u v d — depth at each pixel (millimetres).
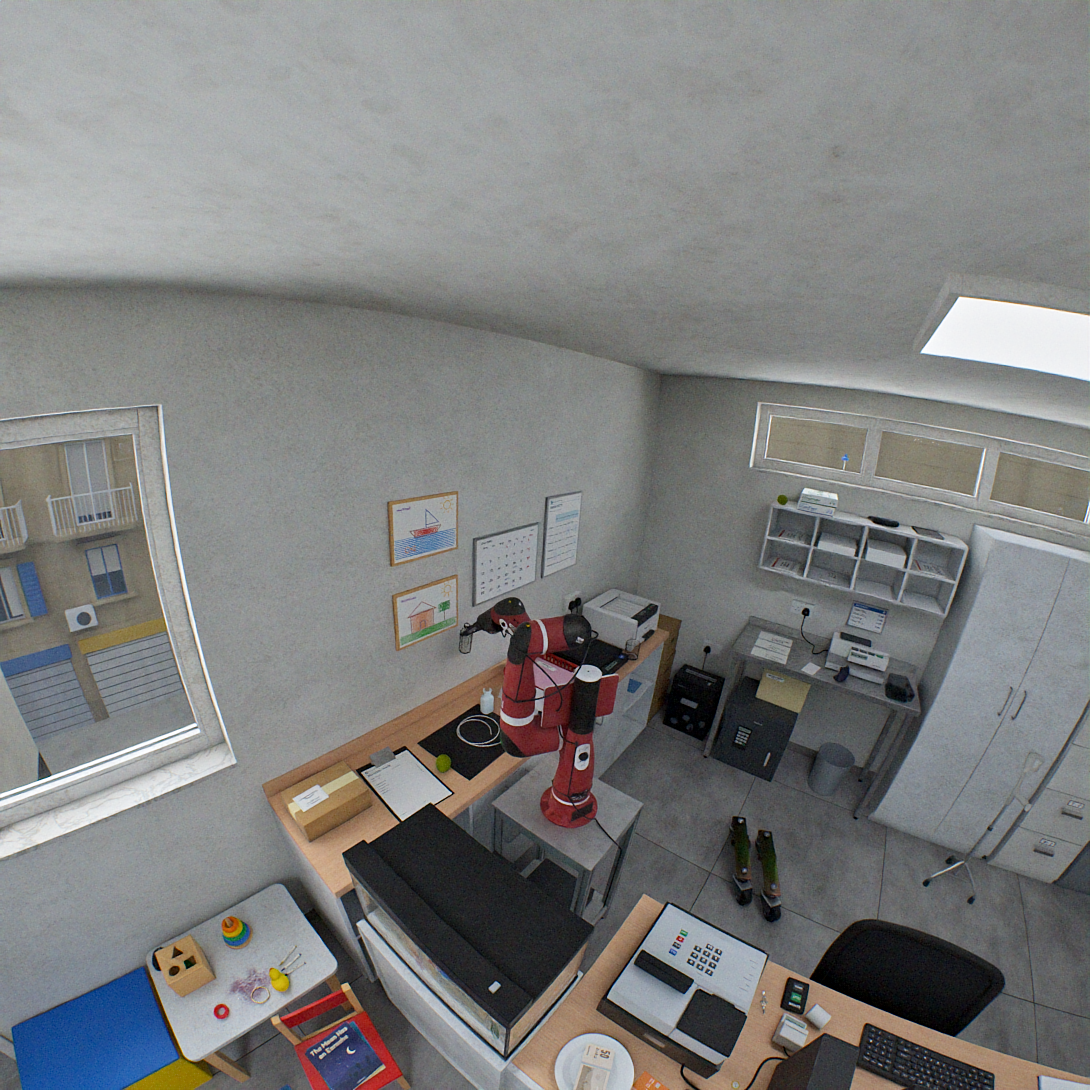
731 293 885
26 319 602
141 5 135
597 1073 684
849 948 873
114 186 355
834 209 425
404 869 958
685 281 852
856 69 197
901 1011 723
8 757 1537
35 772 1843
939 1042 559
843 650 2323
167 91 231
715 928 1000
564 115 338
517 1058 732
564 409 2177
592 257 769
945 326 657
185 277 763
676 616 3253
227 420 1039
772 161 360
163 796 1026
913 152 267
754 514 2734
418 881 929
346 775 1385
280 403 1143
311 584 1353
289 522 1251
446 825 1109
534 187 501
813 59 203
